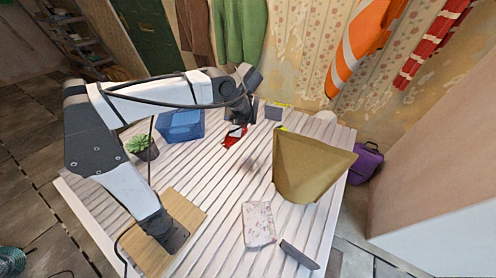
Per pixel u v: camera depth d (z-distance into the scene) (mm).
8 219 1260
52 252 1099
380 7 675
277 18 1076
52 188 1442
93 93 210
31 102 2494
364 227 1162
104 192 603
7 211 1305
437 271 916
